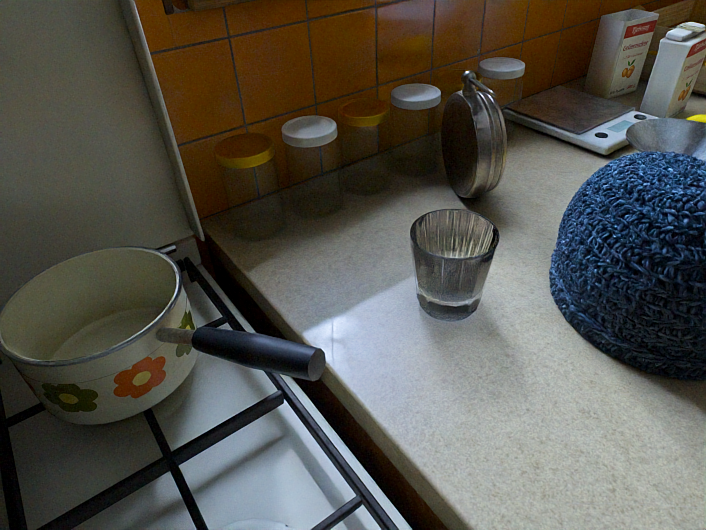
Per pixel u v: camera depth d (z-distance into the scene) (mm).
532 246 607
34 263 528
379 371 468
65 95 476
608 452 396
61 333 493
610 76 921
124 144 526
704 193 402
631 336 452
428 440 410
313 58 669
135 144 533
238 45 602
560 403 433
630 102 934
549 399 436
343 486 416
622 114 838
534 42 912
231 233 657
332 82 703
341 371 470
